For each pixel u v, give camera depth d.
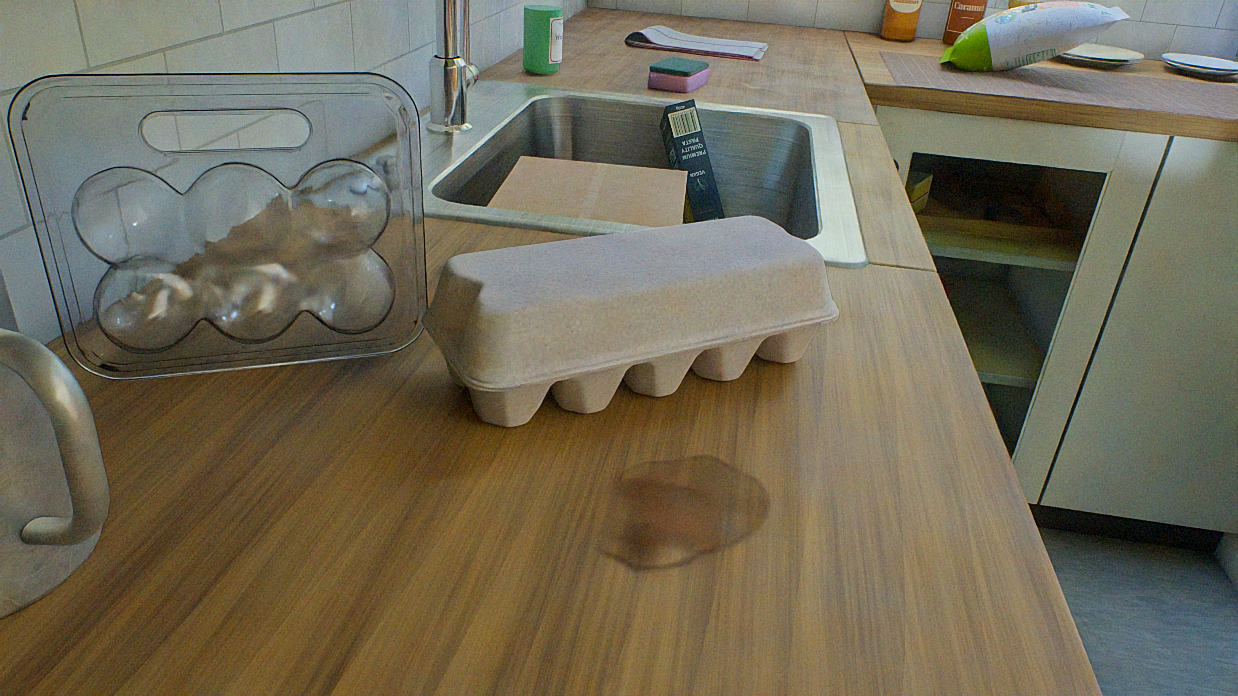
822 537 0.428
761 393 0.544
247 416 0.486
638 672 0.348
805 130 1.156
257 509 0.419
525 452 0.474
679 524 0.428
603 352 0.479
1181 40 1.855
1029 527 0.444
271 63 0.746
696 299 0.502
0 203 0.491
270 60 0.744
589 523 0.426
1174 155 1.450
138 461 0.445
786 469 0.475
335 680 0.335
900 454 0.495
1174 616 1.670
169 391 0.503
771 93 1.322
